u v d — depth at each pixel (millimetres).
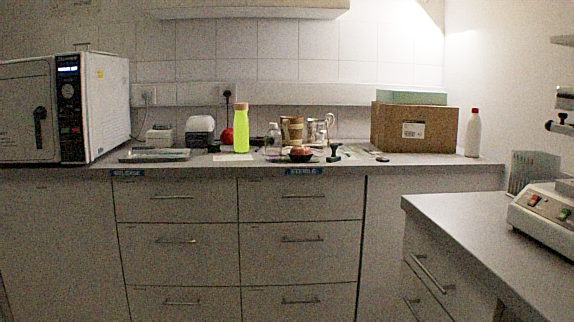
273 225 1429
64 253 1388
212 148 1580
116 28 1775
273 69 1886
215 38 1831
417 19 1893
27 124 1250
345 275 1498
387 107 1595
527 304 506
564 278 557
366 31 1881
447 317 804
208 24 1813
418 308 967
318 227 1445
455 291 777
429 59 1935
